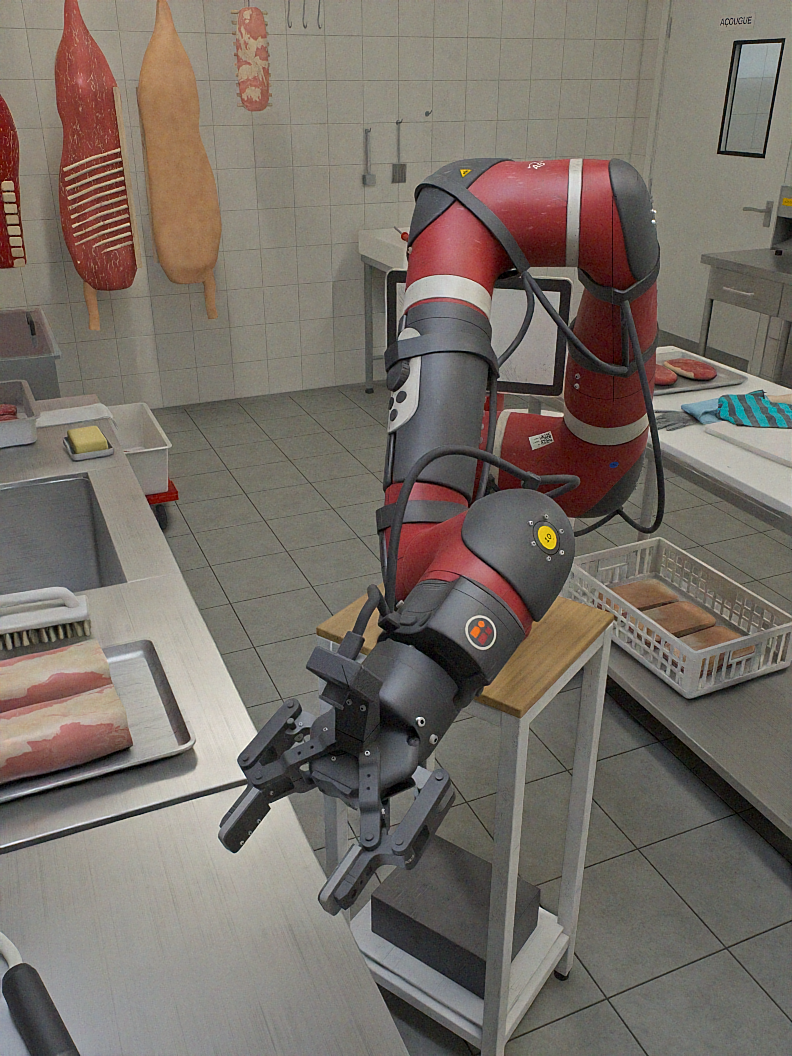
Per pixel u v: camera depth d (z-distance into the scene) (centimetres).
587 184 89.3
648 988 187.3
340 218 504.3
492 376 92.1
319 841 222.5
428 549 75.0
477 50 497.5
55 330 469.0
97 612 144.4
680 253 534.8
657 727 261.5
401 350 87.1
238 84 411.0
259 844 100.9
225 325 502.6
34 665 119.5
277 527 376.9
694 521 382.3
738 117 579.7
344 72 474.8
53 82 425.9
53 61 422.7
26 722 109.0
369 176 496.4
